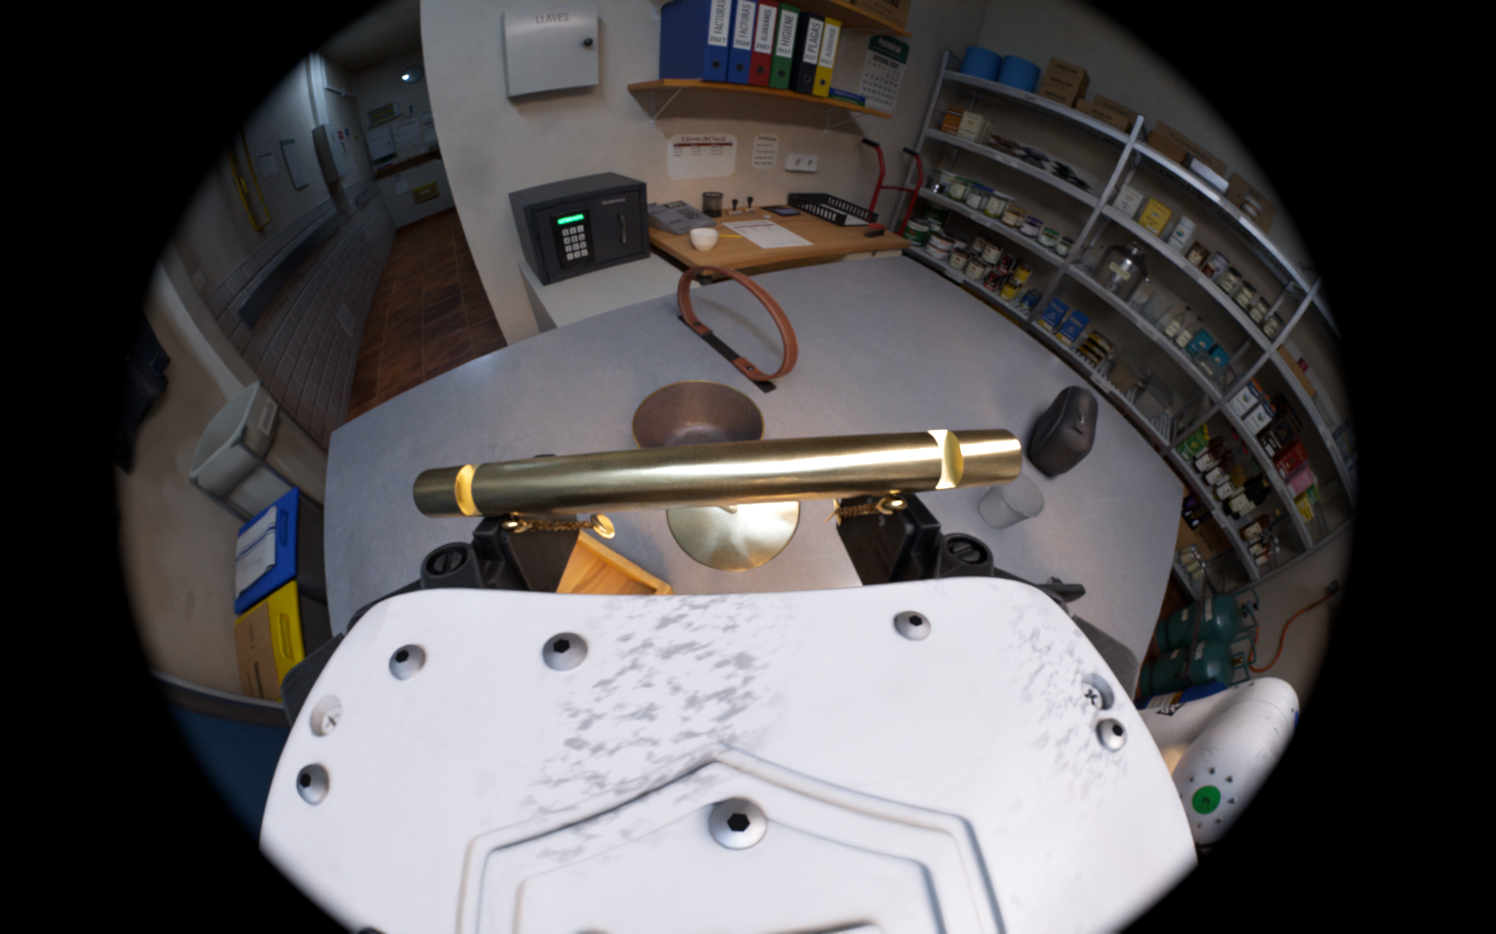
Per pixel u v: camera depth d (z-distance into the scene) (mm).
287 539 534
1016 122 1076
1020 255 1602
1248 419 668
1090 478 559
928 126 1233
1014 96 797
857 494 62
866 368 655
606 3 421
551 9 352
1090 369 1315
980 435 60
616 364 606
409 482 441
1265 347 481
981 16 634
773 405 576
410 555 381
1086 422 468
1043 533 478
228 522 479
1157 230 715
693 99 854
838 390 611
